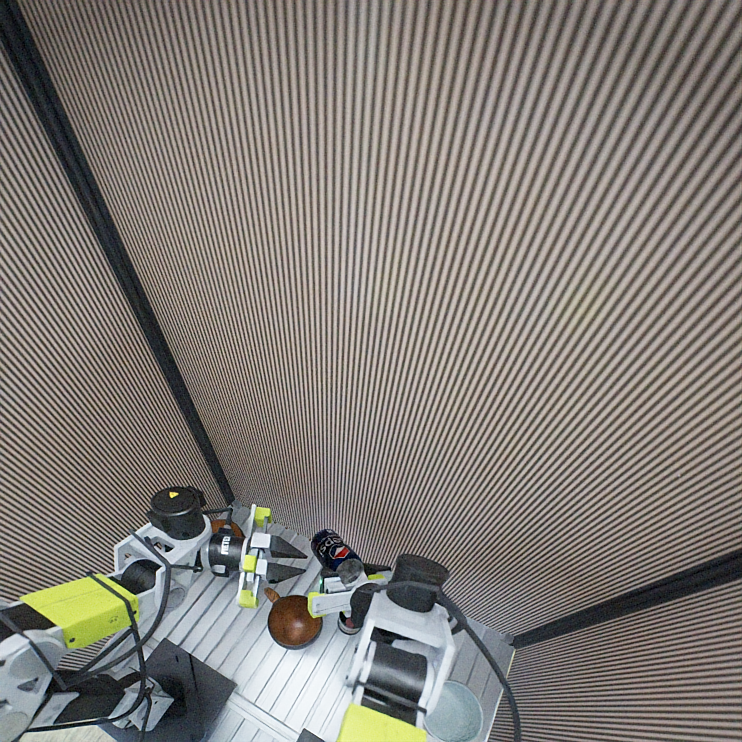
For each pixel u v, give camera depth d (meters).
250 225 0.278
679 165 0.159
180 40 0.210
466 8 0.154
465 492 0.401
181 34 0.208
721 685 0.266
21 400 0.358
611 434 0.269
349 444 0.436
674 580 0.345
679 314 0.198
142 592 0.351
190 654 0.608
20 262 0.309
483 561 0.496
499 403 0.294
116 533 0.552
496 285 0.230
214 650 0.660
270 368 0.398
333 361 0.345
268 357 0.385
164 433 0.543
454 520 0.454
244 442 0.565
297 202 0.249
